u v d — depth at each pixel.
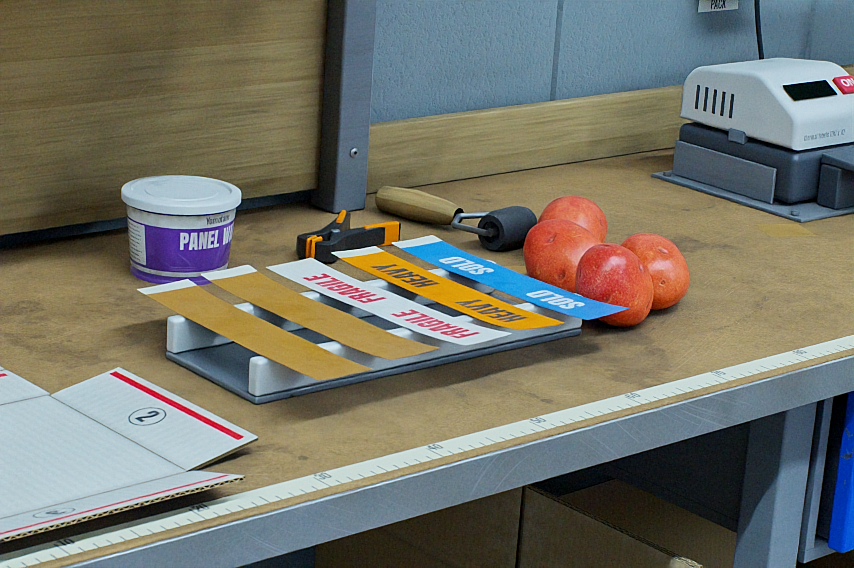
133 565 1.281
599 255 1.717
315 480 1.396
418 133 2.147
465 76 2.209
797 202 2.192
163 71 1.895
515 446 1.486
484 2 2.198
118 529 1.299
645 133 2.377
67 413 1.476
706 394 1.618
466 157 2.201
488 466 1.470
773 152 2.174
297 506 1.359
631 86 2.384
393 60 2.136
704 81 2.229
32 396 1.505
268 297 1.659
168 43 1.891
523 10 2.239
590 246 1.798
